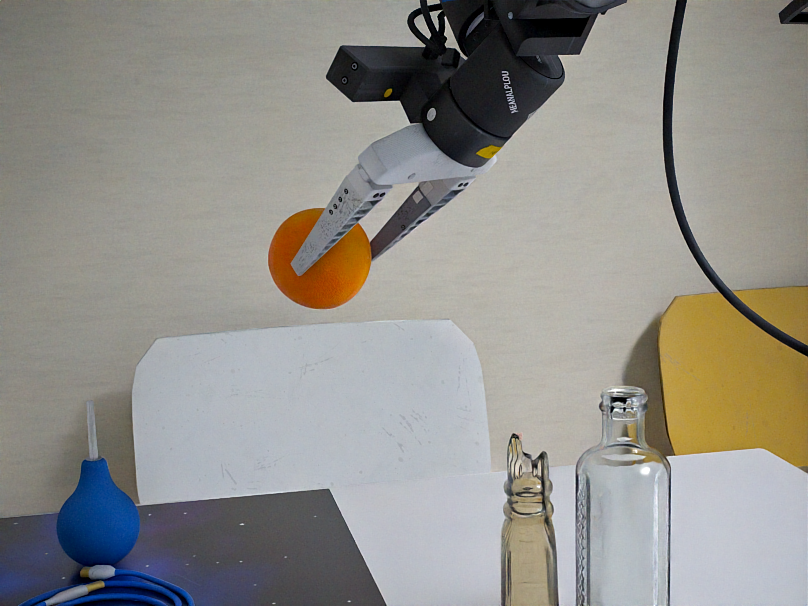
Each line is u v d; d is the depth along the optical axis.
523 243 1.572
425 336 1.479
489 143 0.850
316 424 1.452
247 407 1.438
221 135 1.477
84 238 1.465
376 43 1.496
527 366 1.599
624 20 1.552
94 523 0.923
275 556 0.961
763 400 1.601
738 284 1.639
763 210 1.629
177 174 1.474
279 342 1.458
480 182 1.548
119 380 1.499
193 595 0.892
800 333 1.625
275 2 1.466
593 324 1.607
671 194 0.647
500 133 0.846
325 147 1.504
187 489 1.404
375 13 1.491
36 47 1.421
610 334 1.614
